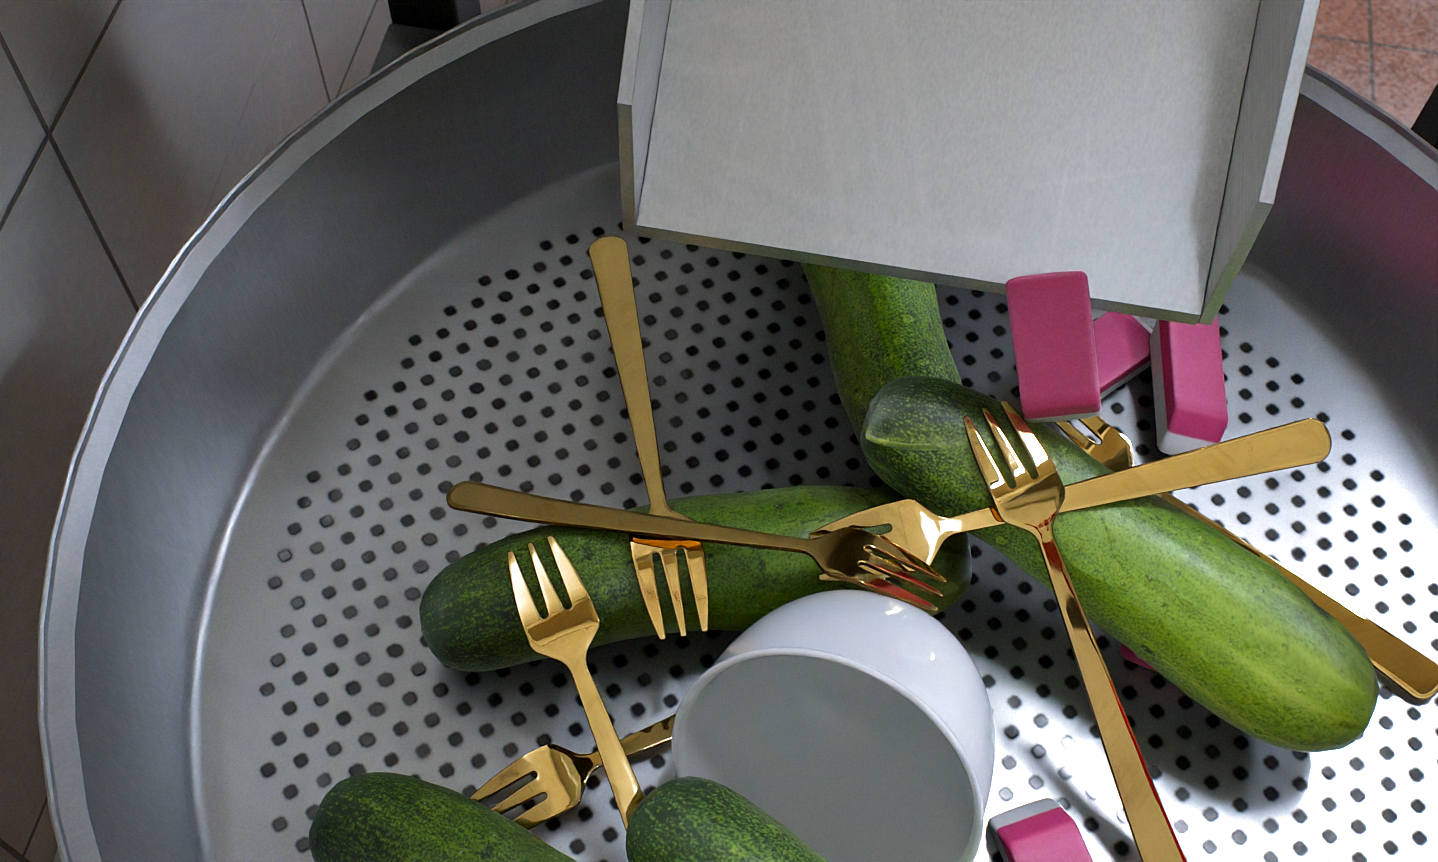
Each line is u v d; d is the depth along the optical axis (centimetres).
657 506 47.0
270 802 47.0
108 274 60.8
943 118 43.9
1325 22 142.6
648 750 48.1
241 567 50.9
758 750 46.5
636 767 47.8
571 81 55.9
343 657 49.4
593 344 55.7
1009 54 43.6
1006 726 48.7
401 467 53.0
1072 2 43.4
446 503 52.3
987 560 51.6
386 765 47.7
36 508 58.3
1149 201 43.5
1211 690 45.0
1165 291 43.7
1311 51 140.7
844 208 44.3
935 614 48.5
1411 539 52.4
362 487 52.5
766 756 46.7
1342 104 51.9
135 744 43.9
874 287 51.8
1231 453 45.5
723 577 46.3
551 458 53.3
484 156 56.0
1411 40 141.7
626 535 46.7
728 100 44.4
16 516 56.9
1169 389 52.7
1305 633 44.4
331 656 49.5
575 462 53.2
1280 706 44.2
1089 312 42.9
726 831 41.0
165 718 46.5
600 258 53.2
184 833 45.4
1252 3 42.9
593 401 54.5
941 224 44.1
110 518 44.4
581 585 45.7
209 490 50.3
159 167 63.5
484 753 47.9
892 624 41.8
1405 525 52.6
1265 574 45.2
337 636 49.8
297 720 48.4
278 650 49.5
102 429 44.6
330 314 54.3
